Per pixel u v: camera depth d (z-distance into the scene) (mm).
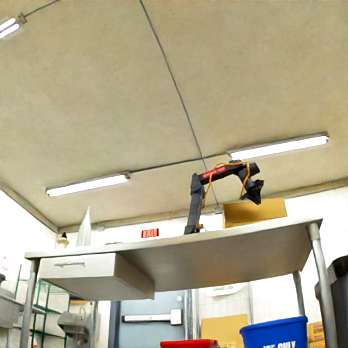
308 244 1190
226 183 3729
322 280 881
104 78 2476
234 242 1146
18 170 3601
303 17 1818
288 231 1071
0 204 3694
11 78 2430
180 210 4288
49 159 3413
